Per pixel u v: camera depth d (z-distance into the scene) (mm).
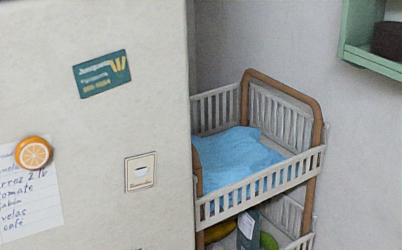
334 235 1160
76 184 670
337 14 956
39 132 606
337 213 1128
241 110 1275
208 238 1247
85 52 598
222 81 1426
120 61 627
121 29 612
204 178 986
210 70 1470
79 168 662
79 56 595
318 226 1207
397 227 967
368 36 848
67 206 676
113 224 737
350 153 1035
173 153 746
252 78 1286
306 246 1214
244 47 1278
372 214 1024
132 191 728
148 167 726
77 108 623
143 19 623
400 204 944
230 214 973
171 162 751
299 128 1169
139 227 770
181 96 709
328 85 1039
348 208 1088
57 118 613
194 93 1585
